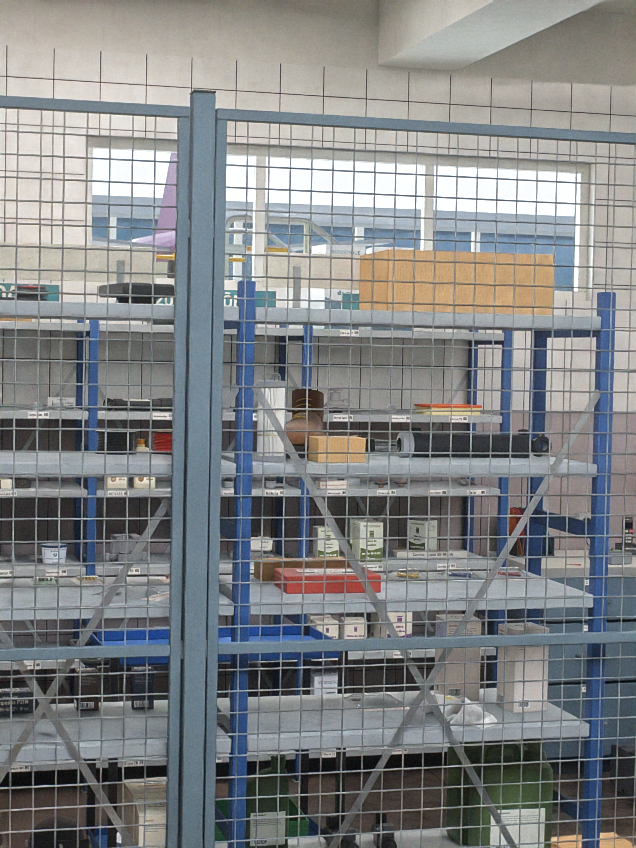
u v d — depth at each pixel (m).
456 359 7.497
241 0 7.156
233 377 7.229
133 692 4.047
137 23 7.042
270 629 5.802
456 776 4.247
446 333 6.995
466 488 7.092
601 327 3.950
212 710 3.692
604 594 3.983
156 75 7.075
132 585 3.641
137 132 7.065
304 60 7.243
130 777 6.935
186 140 3.614
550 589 4.052
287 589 3.886
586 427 7.683
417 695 3.871
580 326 3.935
